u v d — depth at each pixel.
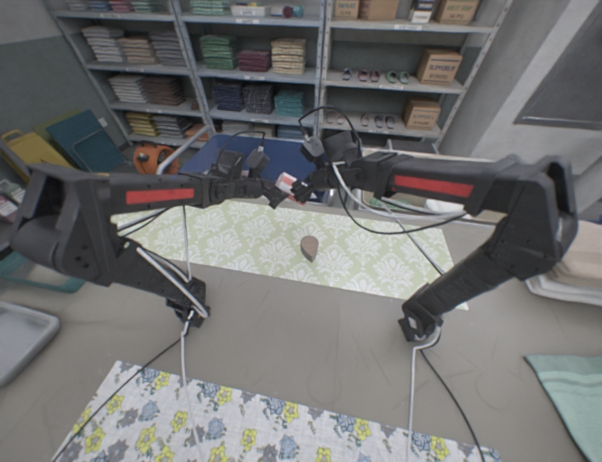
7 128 1.785
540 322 0.560
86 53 2.242
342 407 0.441
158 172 0.965
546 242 0.227
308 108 2.492
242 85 2.341
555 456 0.398
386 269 0.659
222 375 0.474
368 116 2.219
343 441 0.407
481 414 0.436
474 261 0.314
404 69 2.112
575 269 0.528
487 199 0.267
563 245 0.232
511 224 0.245
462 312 0.575
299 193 0.524
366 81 1.916
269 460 0.389
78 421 0.420
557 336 0.538
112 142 2.399
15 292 0.595
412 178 0.335
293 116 2.320
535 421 0.430
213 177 0.440
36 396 0.446
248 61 2.025
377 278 0.638
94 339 0.519
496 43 1.752
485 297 0.604
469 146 1.909
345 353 0.506
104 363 0.486
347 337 0.530
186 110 2.401
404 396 0.454
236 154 0.496
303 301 0.589
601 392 0.457
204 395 0.450
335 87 2.326
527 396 0.457
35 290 0.600
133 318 0.553
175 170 2.337
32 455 0.390
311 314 0.566
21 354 0.465
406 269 0.660
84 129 2.134
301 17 1.801
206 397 0.447
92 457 0.388
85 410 0.431
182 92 2.537
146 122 2.651
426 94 2.226
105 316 0.555
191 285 0.472
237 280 0.629
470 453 0.398
